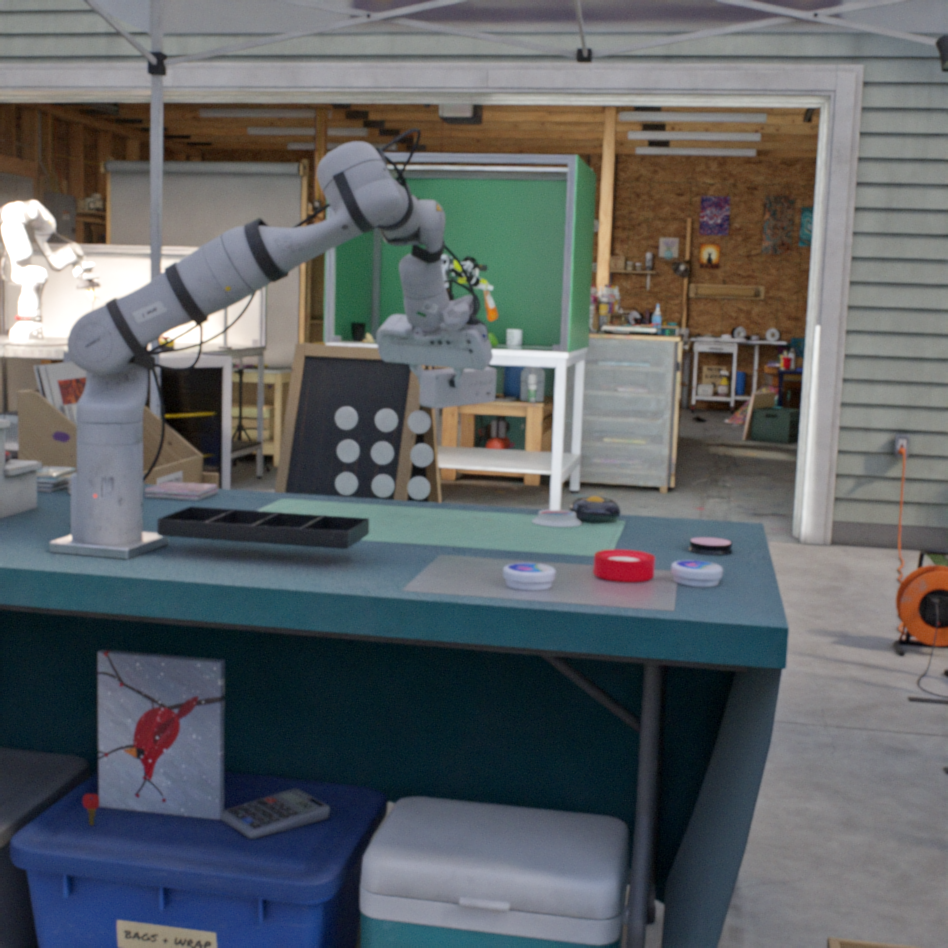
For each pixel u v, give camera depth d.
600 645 1.591
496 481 7.983
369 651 2.443
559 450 6.673
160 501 2.303
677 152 13.018
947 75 5.857
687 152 13.000
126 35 3.881
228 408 5.194
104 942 1.903
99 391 1.840
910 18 3.751
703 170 13.793
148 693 2.006
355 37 6.333
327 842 1.952
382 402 4.738
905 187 5.957
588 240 7.190
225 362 5.156
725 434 11.415
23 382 9.968
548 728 2.392
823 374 6.091
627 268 13.938
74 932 1.909
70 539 1.850
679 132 11.812
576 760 2.386
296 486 4.822
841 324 6.067
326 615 1.652
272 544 1.948
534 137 12.674
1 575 1.729
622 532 2.153
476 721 2.415
